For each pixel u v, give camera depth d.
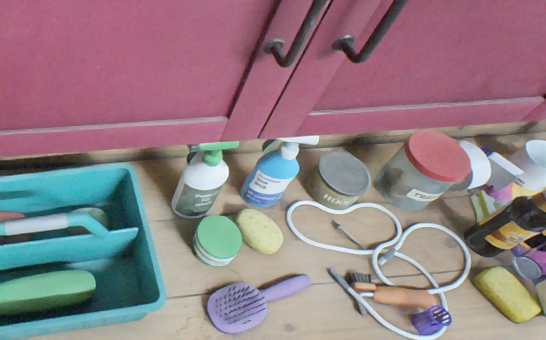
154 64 0.537
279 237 0.950
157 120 0.622
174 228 1.000
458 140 1.071
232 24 0.501
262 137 0.666
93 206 1.026
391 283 0.925
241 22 0.500
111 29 0.490
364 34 0.533
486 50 0.576
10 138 0.610
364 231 1.005
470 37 0.554
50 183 0.950
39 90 0.553
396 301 0.890
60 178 0.943
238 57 0.542
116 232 0.857
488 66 0.601
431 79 0.611
